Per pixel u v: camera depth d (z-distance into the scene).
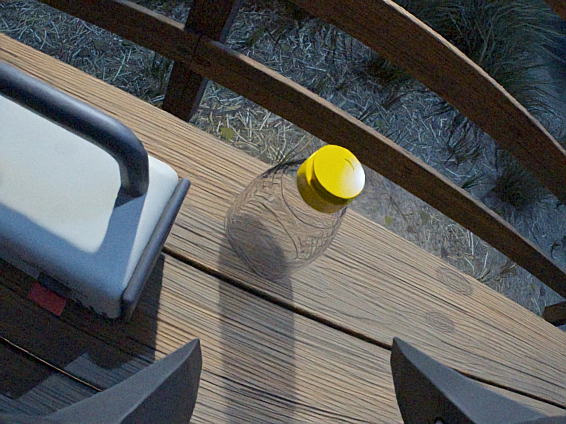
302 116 1.139
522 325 0.508
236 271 0.364
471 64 0.802
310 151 1.583
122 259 0.211
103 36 1.385
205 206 0.375
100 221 0.212
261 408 0.323
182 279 0.340
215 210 0.378
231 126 1.472
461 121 2.172
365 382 0.373
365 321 0.400
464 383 0.081
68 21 1.340
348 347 0.380
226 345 0.334
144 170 0.207
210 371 0.319
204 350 0.324
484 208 1.227
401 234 1.623
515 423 0.060
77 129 0.179
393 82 1.898
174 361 0.100
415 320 0.427
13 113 0.208
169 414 0.090
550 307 1.882
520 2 2.504
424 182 1.214
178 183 0.249
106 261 0.206
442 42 0.782
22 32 1.234
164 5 1.570
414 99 2.036
